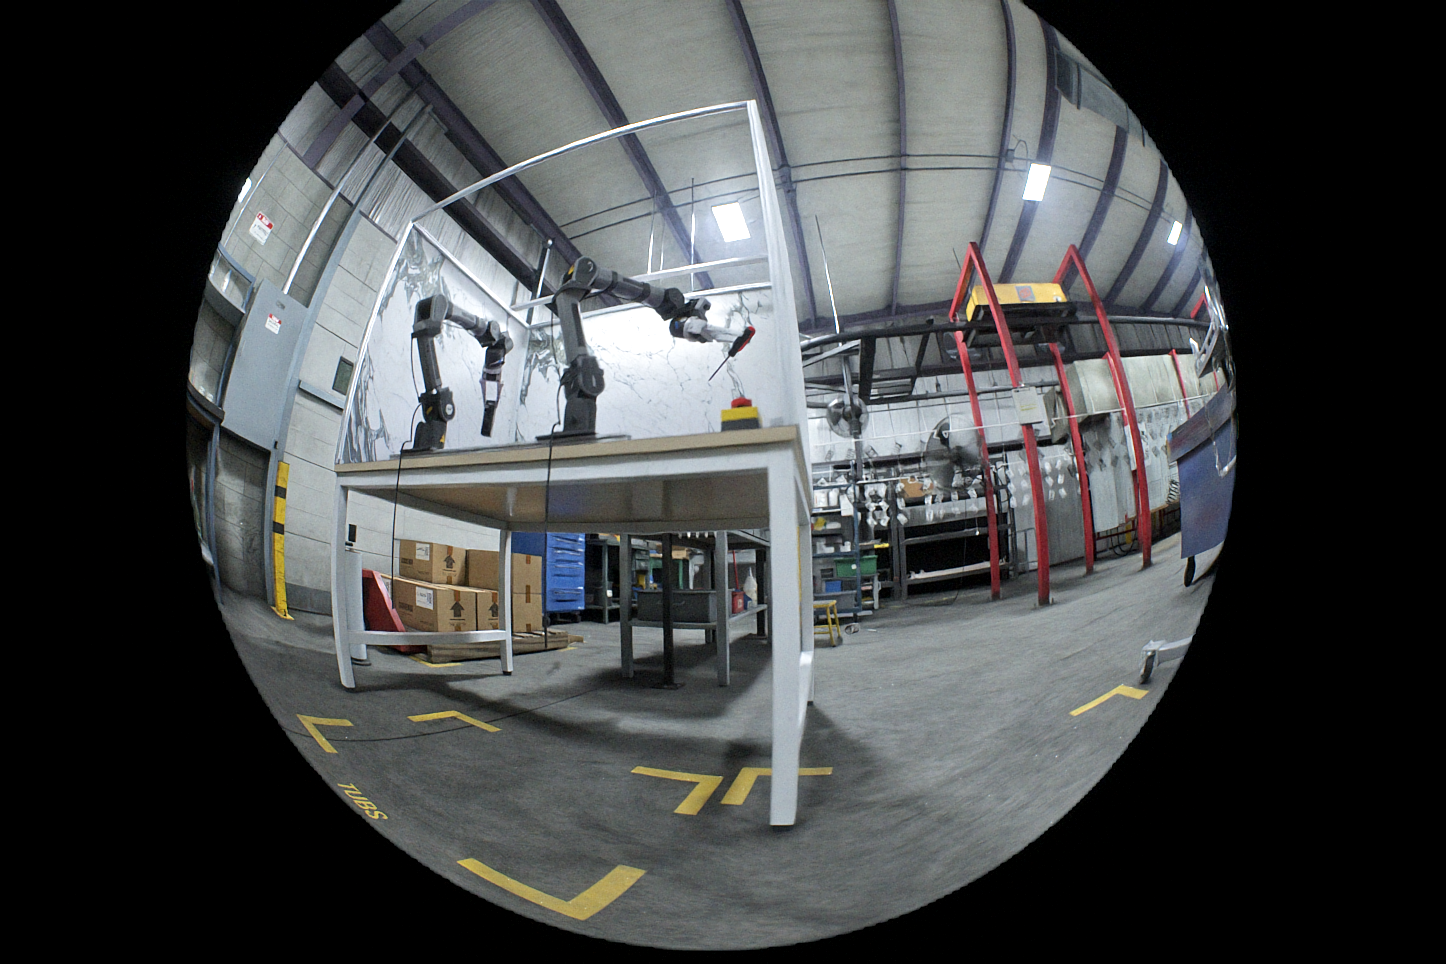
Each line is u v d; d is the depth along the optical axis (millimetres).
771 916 251
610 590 4576
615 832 530
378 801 320
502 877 269
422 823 337
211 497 750
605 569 4494
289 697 488
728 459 784
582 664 2182
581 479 840
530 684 1605
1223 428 681
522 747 896
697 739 1110
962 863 251
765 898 311
